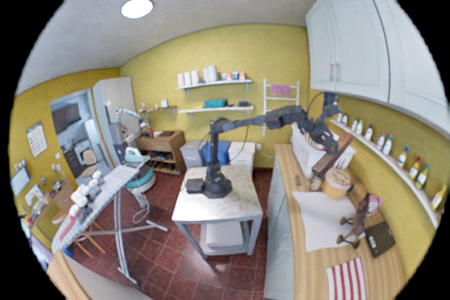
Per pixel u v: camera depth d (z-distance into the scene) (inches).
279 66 56.63
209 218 22.63
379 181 14.75
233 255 38.78
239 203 25.89
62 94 24.69
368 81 9.84
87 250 21.30
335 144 12.20
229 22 46.32
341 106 31.73
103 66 51.02
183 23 41.01
